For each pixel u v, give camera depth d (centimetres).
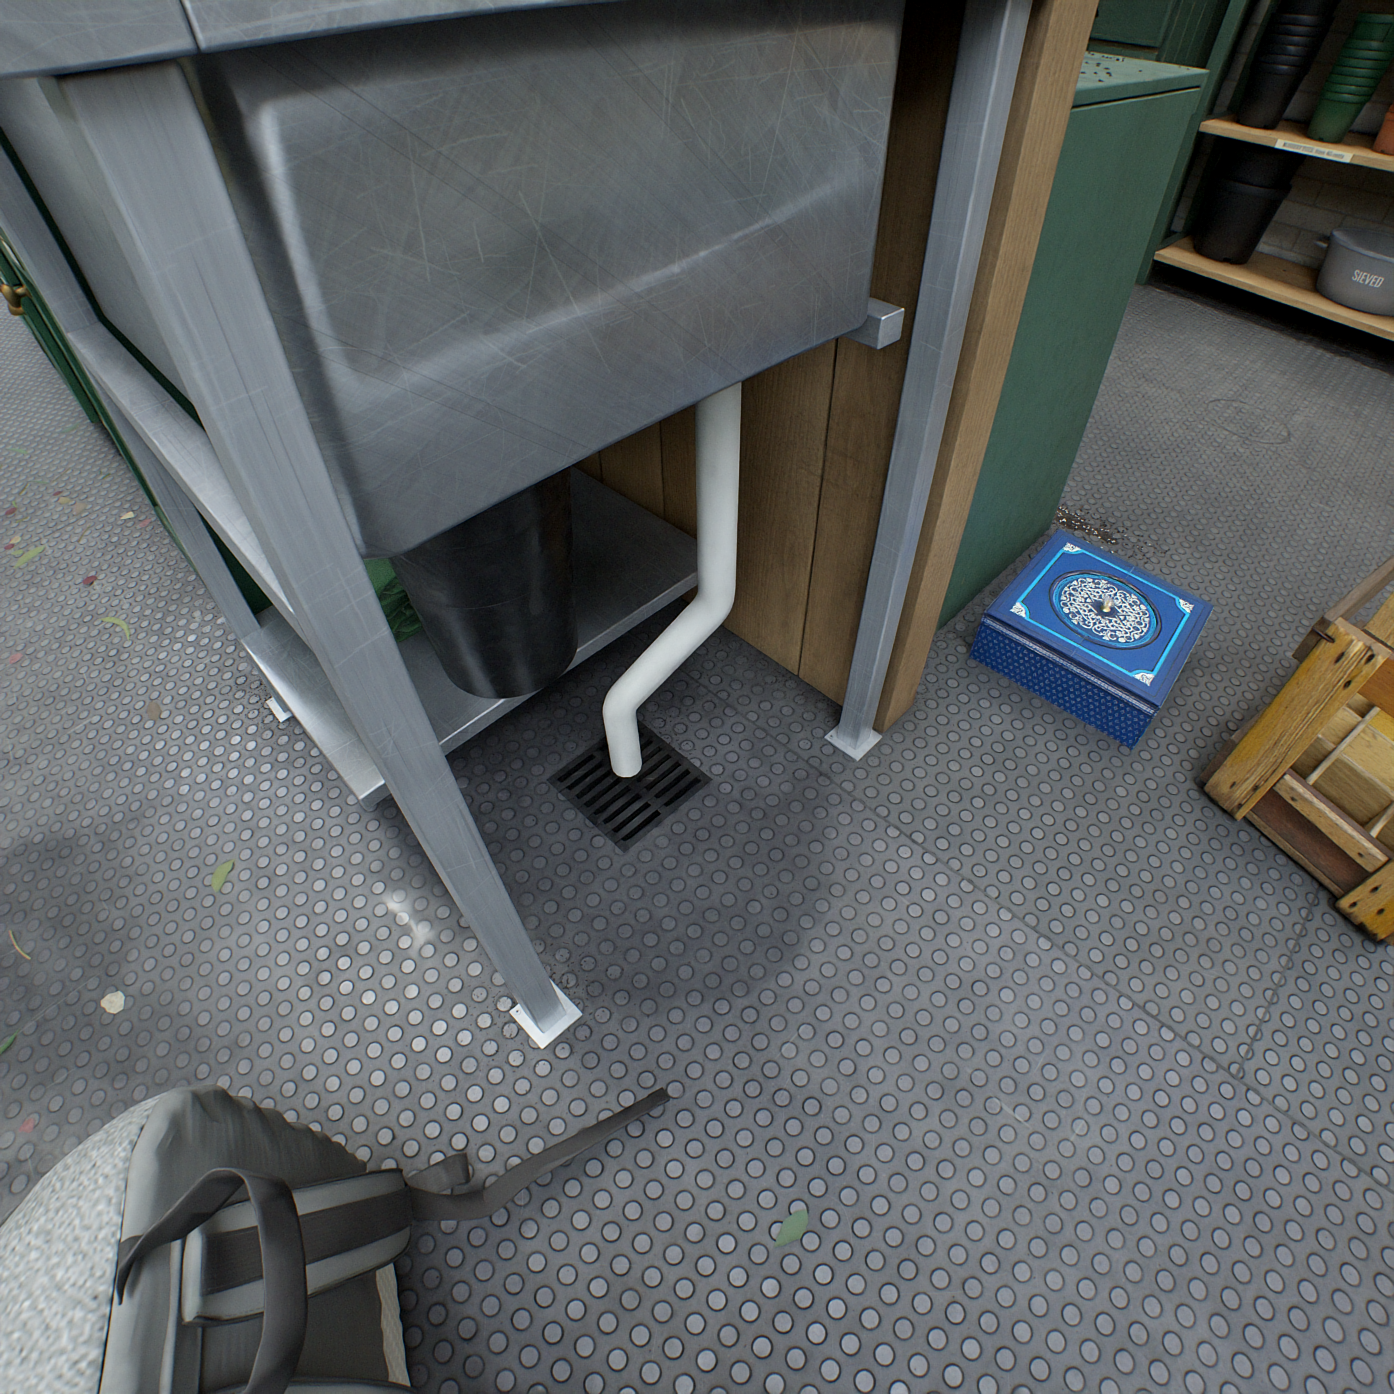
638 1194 70.9
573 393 41.5
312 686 93.6
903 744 108.0
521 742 108.4
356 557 33.7
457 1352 61.1
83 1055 77.3
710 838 98.3
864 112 44.3
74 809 99.8
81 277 67.8
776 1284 65.4
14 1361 28.2
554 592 84.0
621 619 101.0
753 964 87.2
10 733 109.1
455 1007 83.4
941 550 86.2
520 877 94.5
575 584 105.6
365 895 92.4
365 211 27.9
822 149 43.7
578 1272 66.0
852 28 39.5
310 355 30.2
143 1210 32.7
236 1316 33.5
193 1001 82.4
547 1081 78.3
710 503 71.2
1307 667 80.4
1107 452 160.6
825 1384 59.8
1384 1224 65.9
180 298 22.5
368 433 33.9
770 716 111.4
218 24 18.6
